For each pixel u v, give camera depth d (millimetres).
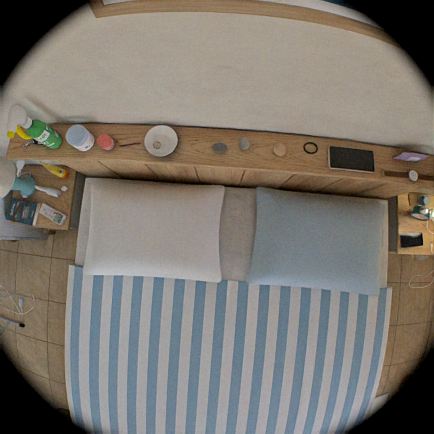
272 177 923
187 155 640
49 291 1522
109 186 984
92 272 967
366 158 628
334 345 984
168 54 383
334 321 997
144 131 649
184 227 932
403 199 1077
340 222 926
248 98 504
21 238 1226
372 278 917
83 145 614
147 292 1018
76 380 966
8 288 1523
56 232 1570
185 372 976
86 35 330
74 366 975
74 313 1005
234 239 1054
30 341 1478
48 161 1065
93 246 937
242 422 946
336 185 957
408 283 1512
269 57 375
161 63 407
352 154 629
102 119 636
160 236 931
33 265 1543
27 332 1486
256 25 310
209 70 422
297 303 1009
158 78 452
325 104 493
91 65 409
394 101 436
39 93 494
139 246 922
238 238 1055
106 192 961
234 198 1075
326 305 1006
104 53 378
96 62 401
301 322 999
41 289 1524
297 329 995
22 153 646
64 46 349
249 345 989
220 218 1065
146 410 954
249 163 636
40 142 591
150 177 1068
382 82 388
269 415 949
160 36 342
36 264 1544
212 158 638
